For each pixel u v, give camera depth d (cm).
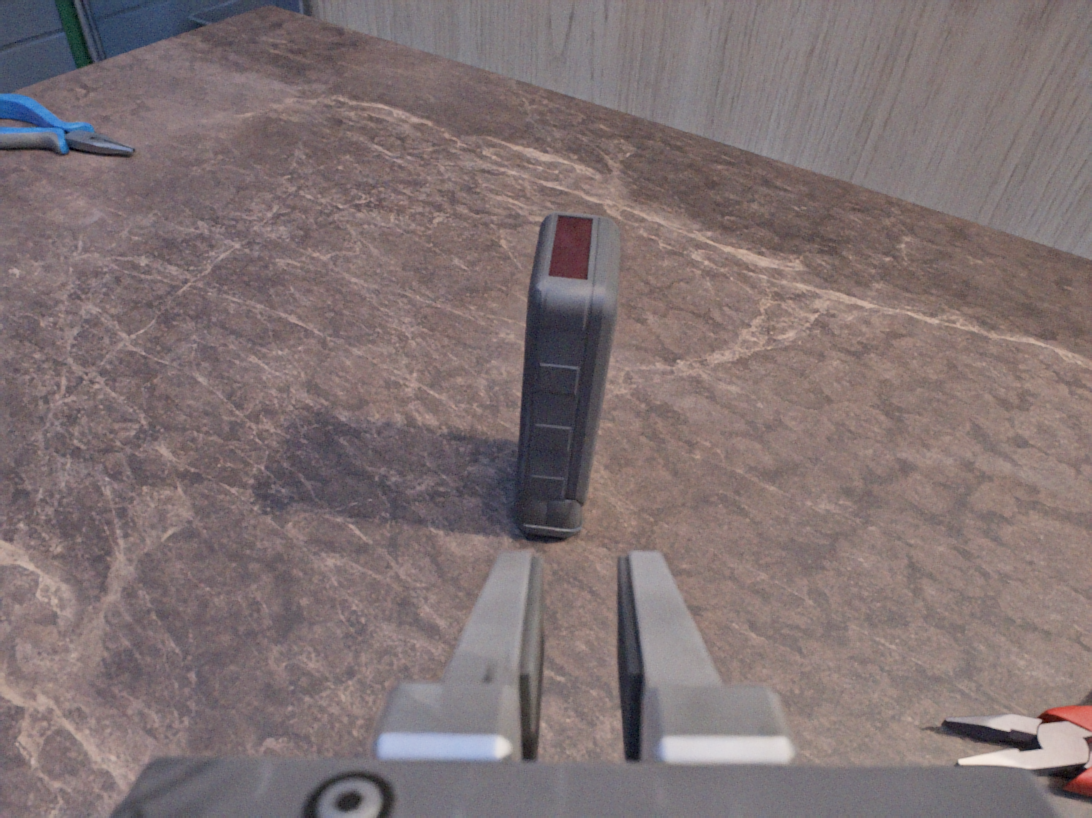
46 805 22.4
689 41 63.7
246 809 7.1
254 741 24.1
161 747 23.8
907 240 48.5
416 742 8.5
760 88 63.0
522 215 47.5
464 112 57.3
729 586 29.4
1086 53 50.7
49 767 23.1
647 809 7.0
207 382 35.3
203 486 31.1
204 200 46.3
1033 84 53.3
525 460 27.2
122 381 35.0
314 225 45.2
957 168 58.8
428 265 43.0
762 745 8.4
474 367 37.3
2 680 24.9
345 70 61.4
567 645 27.2
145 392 34.6
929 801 7.0
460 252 44.2
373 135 53.7
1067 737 24.9
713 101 65.6
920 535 31.8
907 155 60.2
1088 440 36.5
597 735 25.0
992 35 52.9
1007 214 58.9
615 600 28.6
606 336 23.2
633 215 48.3
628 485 32.6
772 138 64.8
